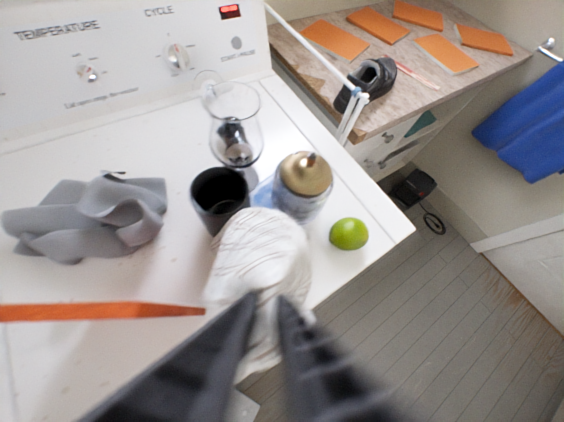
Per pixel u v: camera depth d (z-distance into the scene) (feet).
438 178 4.822
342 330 3.801
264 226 0.599
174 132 1.489
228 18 1.568
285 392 0.170
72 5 1.175
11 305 0.421
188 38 1.510
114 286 1.042
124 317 0.434
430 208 5.167
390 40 2.557
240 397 3.214
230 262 0.487
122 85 1.459
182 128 1.513
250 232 0.590
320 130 1.668
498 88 3.381
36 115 1.322
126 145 1.399
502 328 4.133
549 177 3.352
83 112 1.429
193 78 1.656
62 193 1.198
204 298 0.525
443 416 3.430
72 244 0.950
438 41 2.679
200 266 1.127
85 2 1.194
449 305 4.209
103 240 0.982
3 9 1.076
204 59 1.627
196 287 1.081
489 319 4.179
